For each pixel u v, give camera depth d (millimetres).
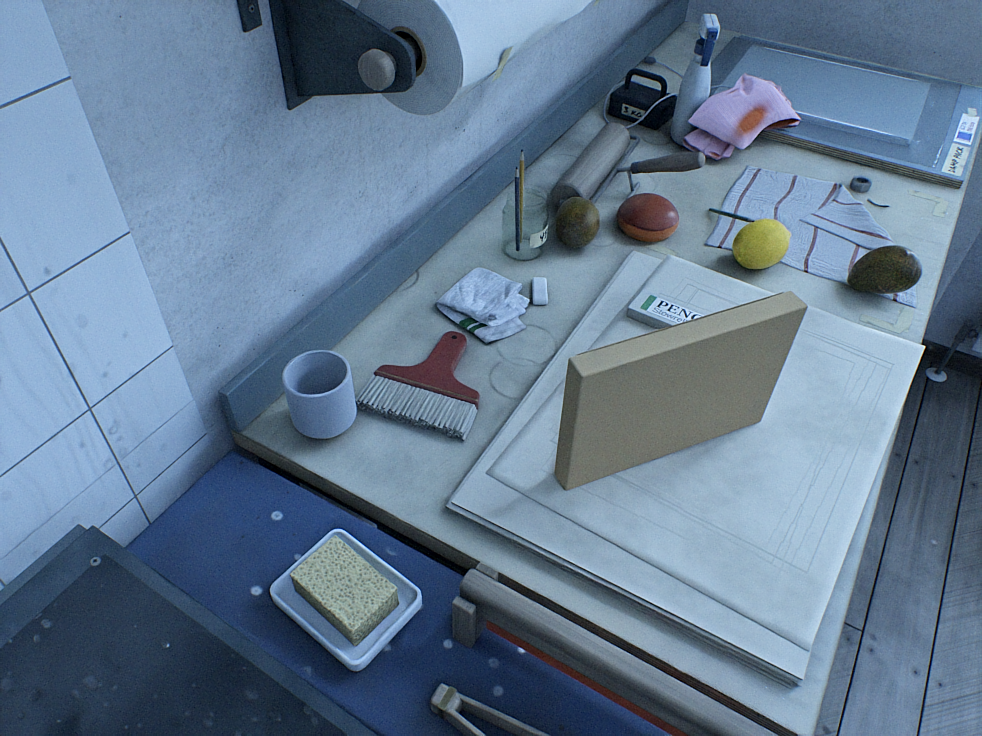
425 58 788
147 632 694
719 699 744
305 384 951
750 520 852
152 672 675
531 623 692
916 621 1768
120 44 664
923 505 1996
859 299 1161
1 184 610
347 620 732
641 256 1195
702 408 873
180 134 754
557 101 1444
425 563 827
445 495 890
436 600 797
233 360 955
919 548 1904
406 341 1072
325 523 859
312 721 676
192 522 856
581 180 1275
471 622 721
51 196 650
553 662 730
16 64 586
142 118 711
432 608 790
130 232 747
